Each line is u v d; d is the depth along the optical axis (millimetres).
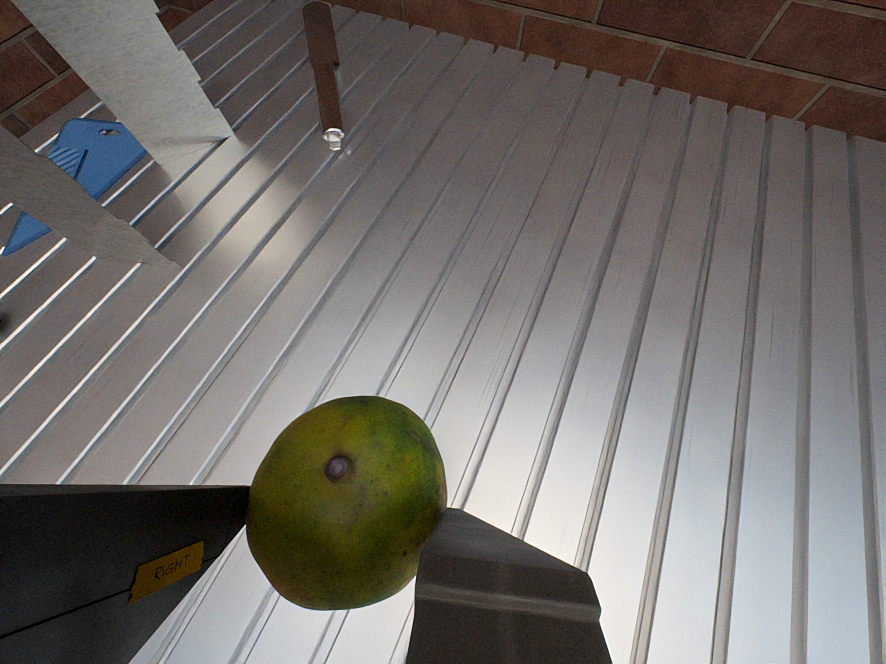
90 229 305
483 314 328
